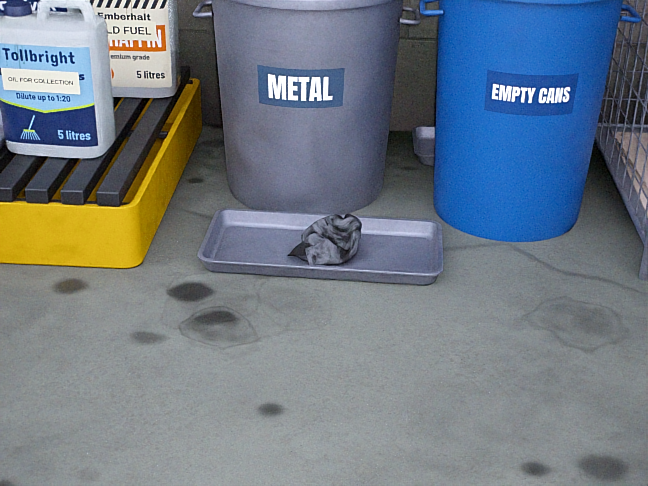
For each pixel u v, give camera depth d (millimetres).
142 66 2087
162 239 1885
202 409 1429
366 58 1843
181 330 1610
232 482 1295
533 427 1407
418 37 2291
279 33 1786
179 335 1597
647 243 1751
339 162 1925
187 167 2185
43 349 1555
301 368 1523
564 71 1734
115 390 1465
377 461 1337
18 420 1399
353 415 1423
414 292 1730
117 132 1955
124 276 1760
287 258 1821
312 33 1780
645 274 1775
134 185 2068
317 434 1384
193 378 1495
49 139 1815
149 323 1626
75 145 1814
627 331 1633
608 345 1595
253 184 1973
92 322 1626
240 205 2022
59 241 1760
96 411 1420
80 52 1734
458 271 1798
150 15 2037
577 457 1352
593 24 1711
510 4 1681
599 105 1846
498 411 1438
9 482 1287
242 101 1896
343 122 1884
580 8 1682
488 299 1714
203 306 1676
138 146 1894
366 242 1882
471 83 1786
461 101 1819
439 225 1888
